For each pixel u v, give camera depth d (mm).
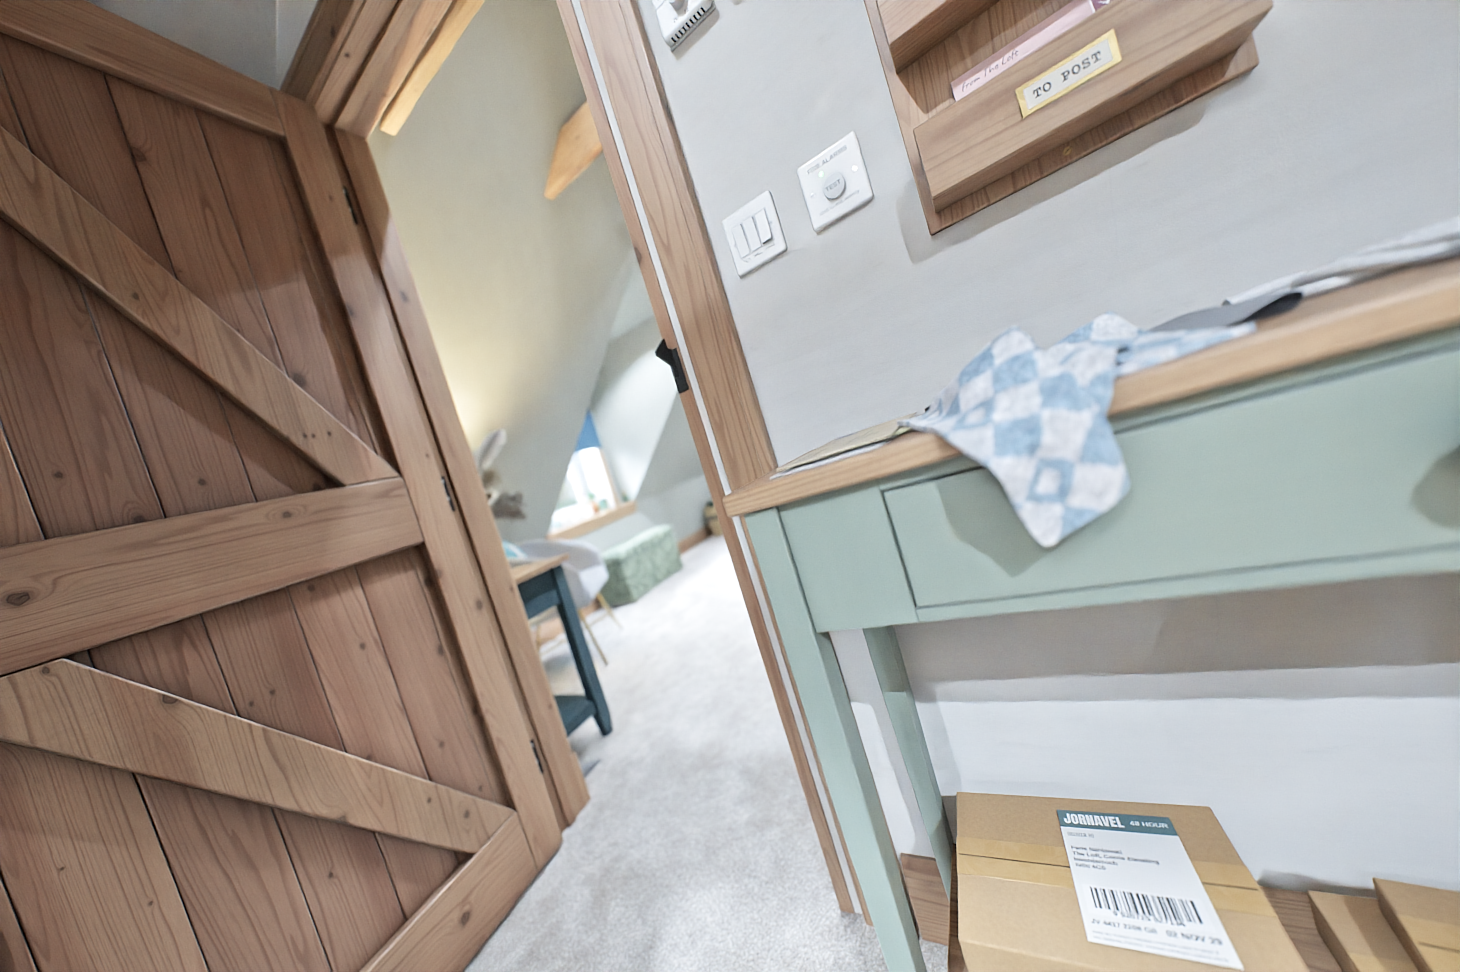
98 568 710
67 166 805
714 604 2921
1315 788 508
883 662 657
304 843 849
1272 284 391
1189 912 422
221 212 982
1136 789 591
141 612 736
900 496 378
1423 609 446
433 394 1310
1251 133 441
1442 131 390
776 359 717
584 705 1751
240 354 929
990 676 652
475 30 1558
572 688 2388
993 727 663
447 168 1712
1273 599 495
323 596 968
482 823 1107
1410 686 459
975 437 313
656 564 3973
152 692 726
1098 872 477
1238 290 465
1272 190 442
